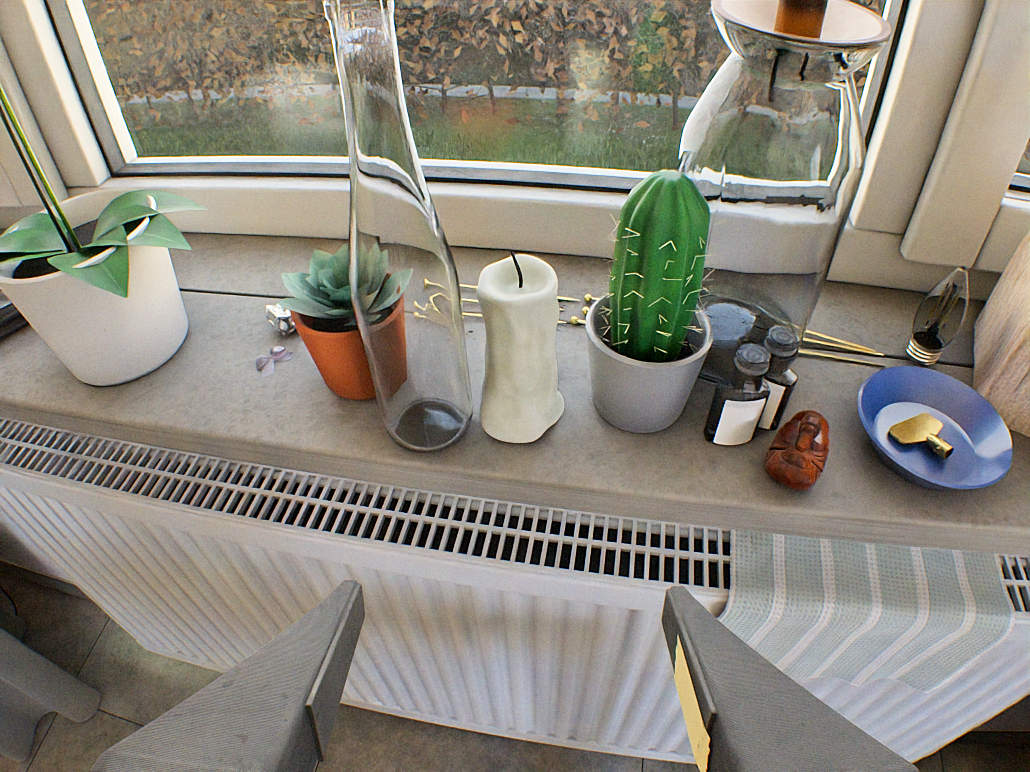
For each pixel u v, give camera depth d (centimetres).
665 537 59.8
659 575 56.0
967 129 39.2
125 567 79.1
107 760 9.4
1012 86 36.3
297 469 42.4
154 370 46.6
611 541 59.7
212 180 58.6
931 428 39.0
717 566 57.0
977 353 43.9
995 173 40.8
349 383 42.1
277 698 11.4
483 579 59.1
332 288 39.2
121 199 43.7
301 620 13.9
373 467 40.5
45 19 48.5
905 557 55.3
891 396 41.2
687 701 12.9
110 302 40.4
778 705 11.4
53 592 132.1
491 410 39.4
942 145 41.3
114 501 64.0
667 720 82.3
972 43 36.5
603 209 52.3
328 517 61.6
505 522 60.7
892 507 35.9
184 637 97.8
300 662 12.4
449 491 40.8
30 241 40.8
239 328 50.0
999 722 96.2
